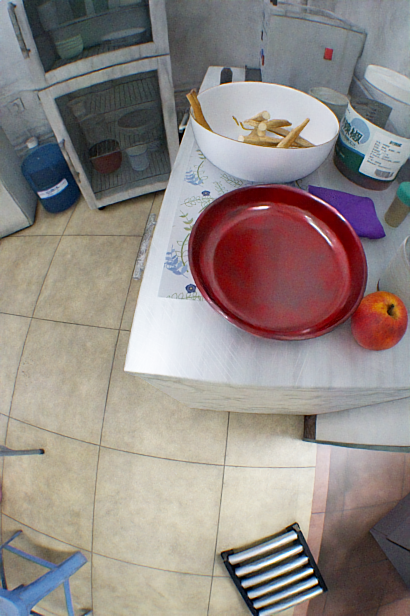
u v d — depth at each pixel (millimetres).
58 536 755
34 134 1230
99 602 617
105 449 945
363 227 377
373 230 370
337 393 330
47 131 1255
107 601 626
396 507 786
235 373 300
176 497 873
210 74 649
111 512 831
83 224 1420
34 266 1309
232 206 367
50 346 1123
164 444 963
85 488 868
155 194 1502
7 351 1105
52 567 568
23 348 1115
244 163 350
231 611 631
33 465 888
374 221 380
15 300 1222
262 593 625
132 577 700
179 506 857
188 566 739
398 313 259
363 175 401
